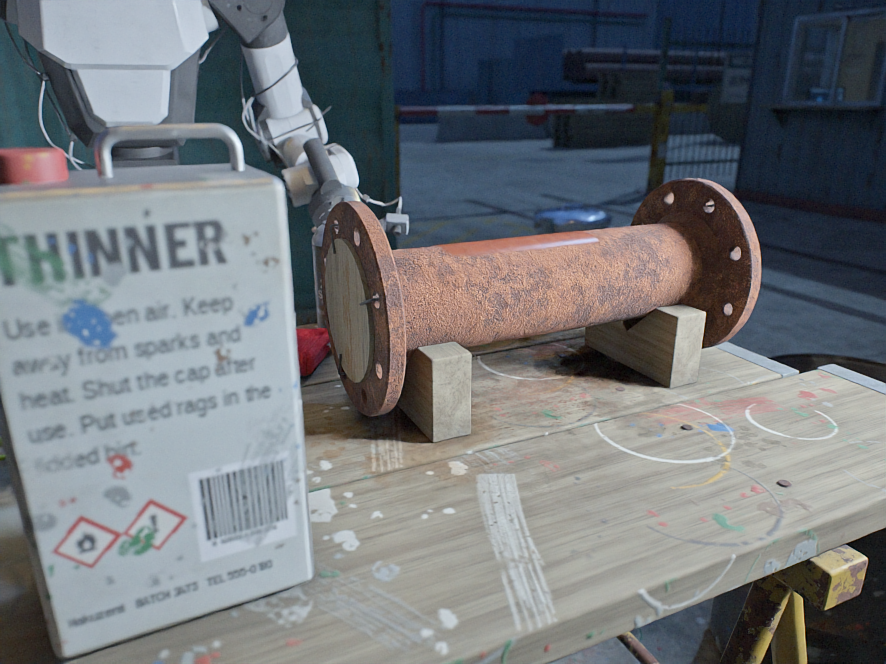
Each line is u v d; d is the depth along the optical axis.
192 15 1.091
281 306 0.407
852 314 3.530
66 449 0.374
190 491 0.415
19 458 0.365
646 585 0.482
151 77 1.102
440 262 0.680
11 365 0.350
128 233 0.356
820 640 1.192
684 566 0.500
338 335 0.723
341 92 3.070
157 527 0.412
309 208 1.128
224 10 1.129
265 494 0.439
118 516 0.399
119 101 1.103
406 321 0.654
